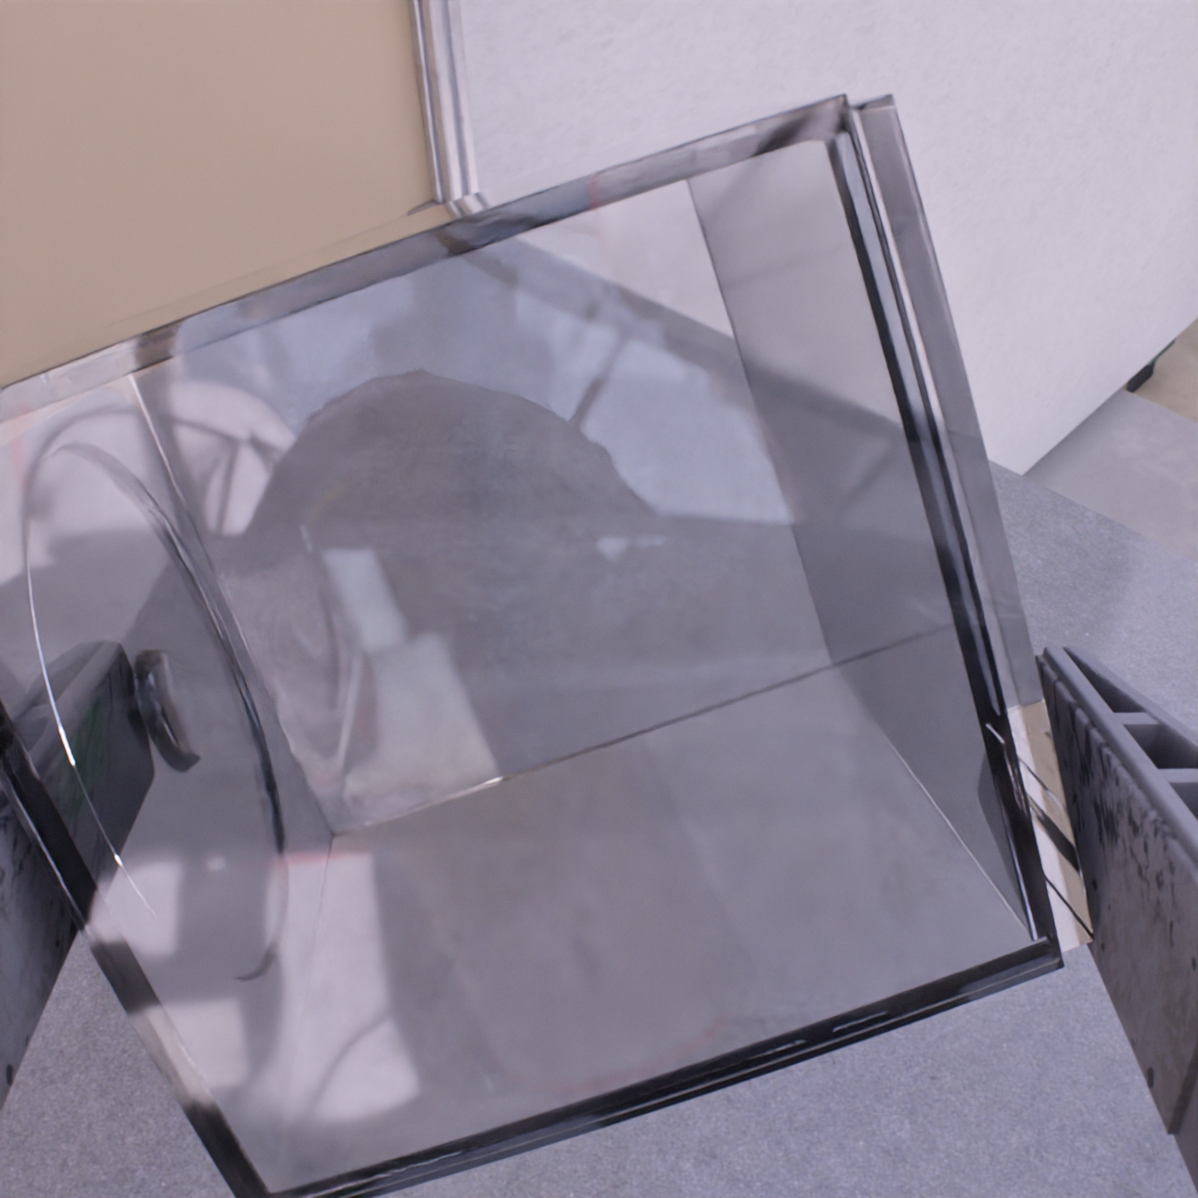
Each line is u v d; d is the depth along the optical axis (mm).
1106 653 514
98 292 634
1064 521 571
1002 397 1699
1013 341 1642
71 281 620
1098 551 556
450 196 751
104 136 596
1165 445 1930
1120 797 113
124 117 598
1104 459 1910
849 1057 398
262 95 648
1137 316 1944
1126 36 1481
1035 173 1470
